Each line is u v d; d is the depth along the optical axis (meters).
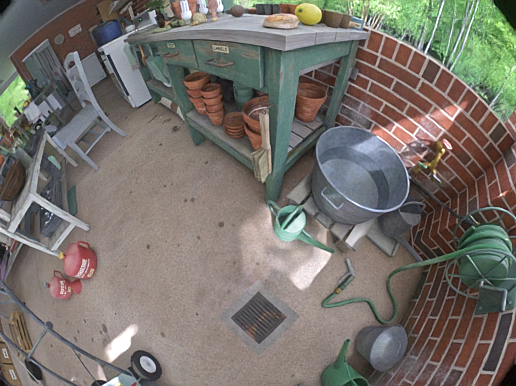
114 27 0.864
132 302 0.759
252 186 1.090
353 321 0.678
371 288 0.749
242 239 0.934
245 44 0.327
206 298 0.788
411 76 0.443
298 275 0.826
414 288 0.698
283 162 0.733
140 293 0.789
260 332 0.698
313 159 1.176
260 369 0.597
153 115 1.583
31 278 0.718
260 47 0.314
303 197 0.848
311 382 0.535
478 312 0.184
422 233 0.726
